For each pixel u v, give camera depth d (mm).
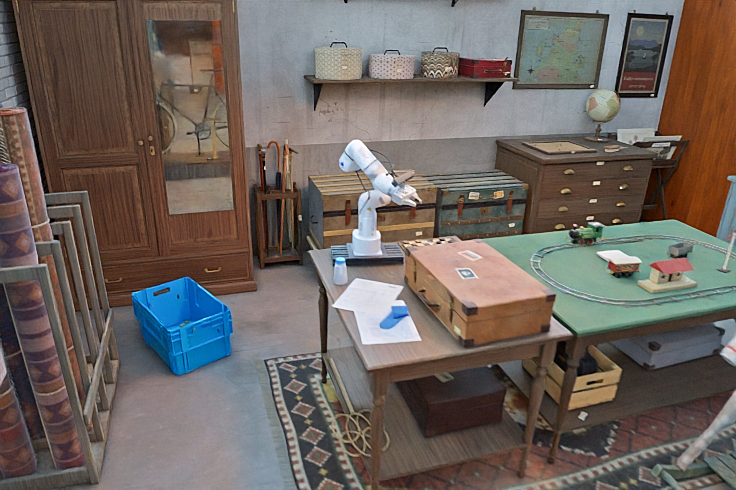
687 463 2190
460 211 4040
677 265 2356
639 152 4294
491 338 1917
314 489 2239
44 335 1995
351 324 2022
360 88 4131
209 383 2880
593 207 4330
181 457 2388
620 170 4266
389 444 2221
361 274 2415
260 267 4220
